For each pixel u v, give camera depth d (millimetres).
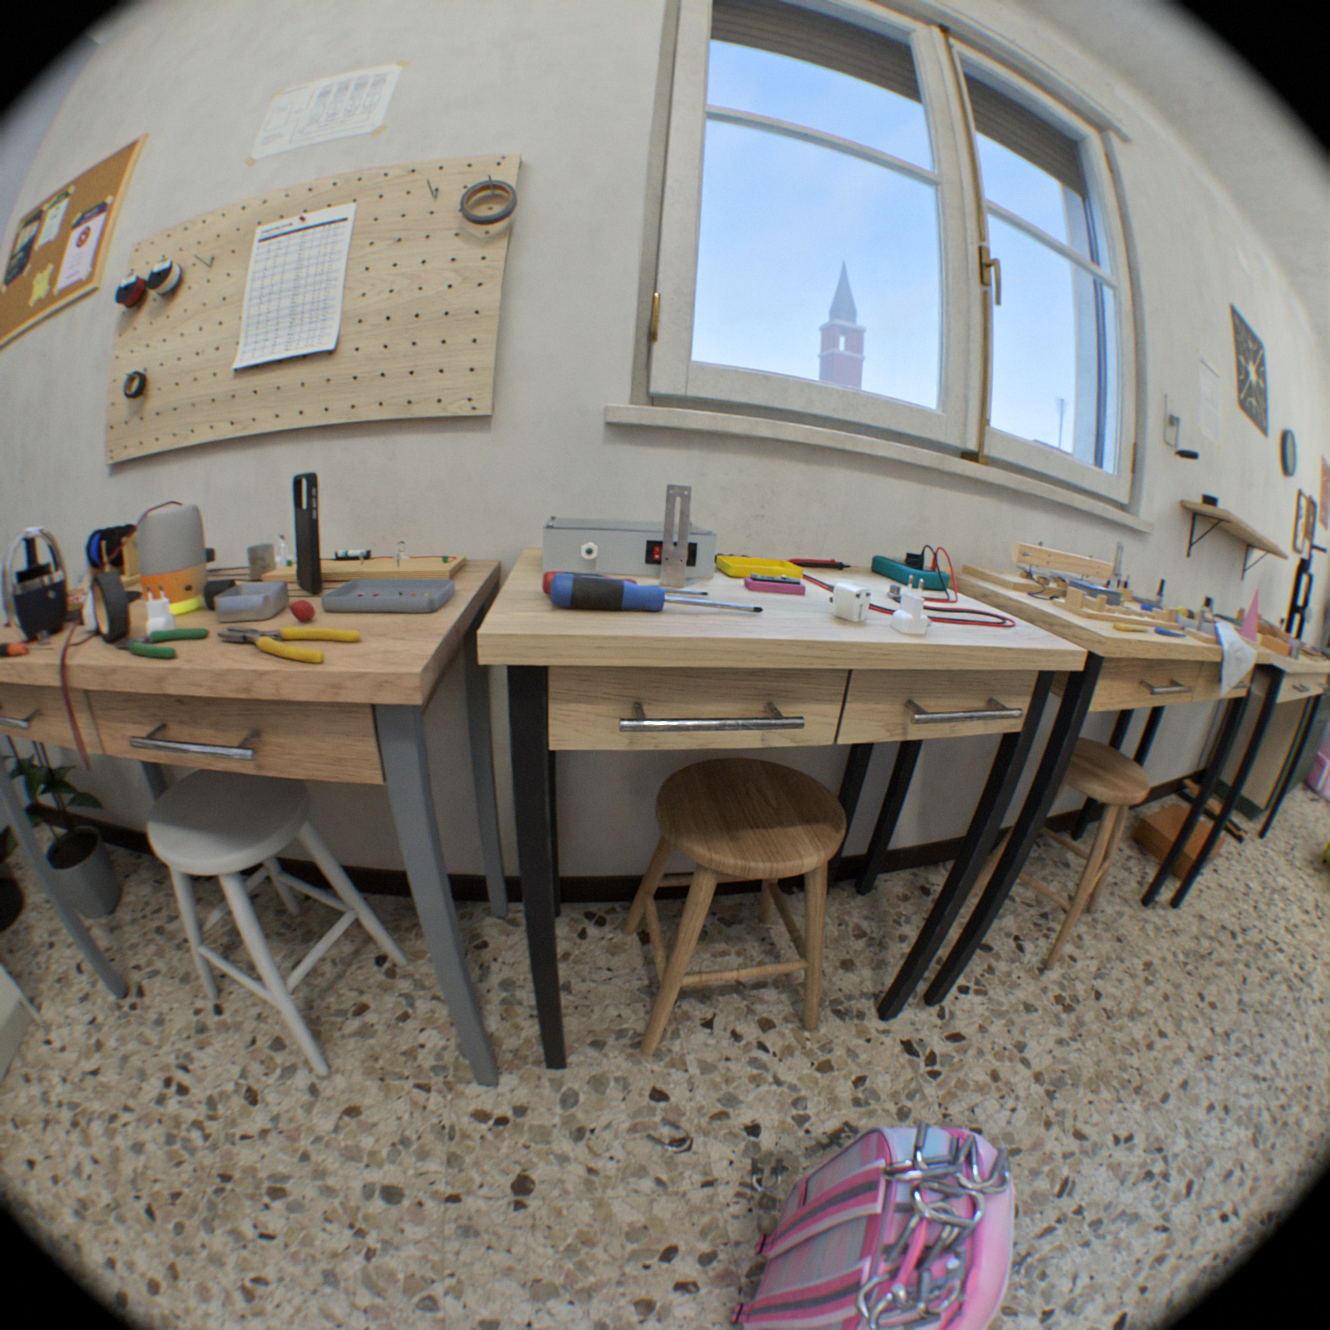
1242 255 692
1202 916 858
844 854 1218
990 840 658
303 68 407
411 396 731
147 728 394
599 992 902
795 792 829
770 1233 433
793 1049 778
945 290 817
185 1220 216
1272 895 798
